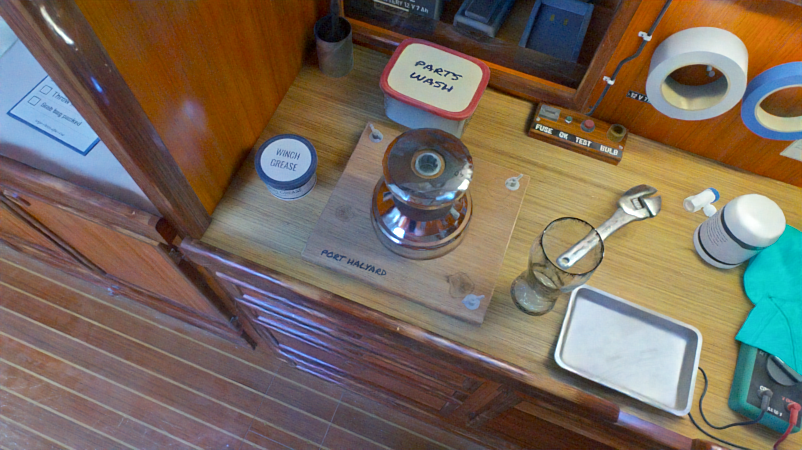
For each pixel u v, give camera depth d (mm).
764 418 677
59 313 1602
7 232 1324
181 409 1495
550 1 939
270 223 805
